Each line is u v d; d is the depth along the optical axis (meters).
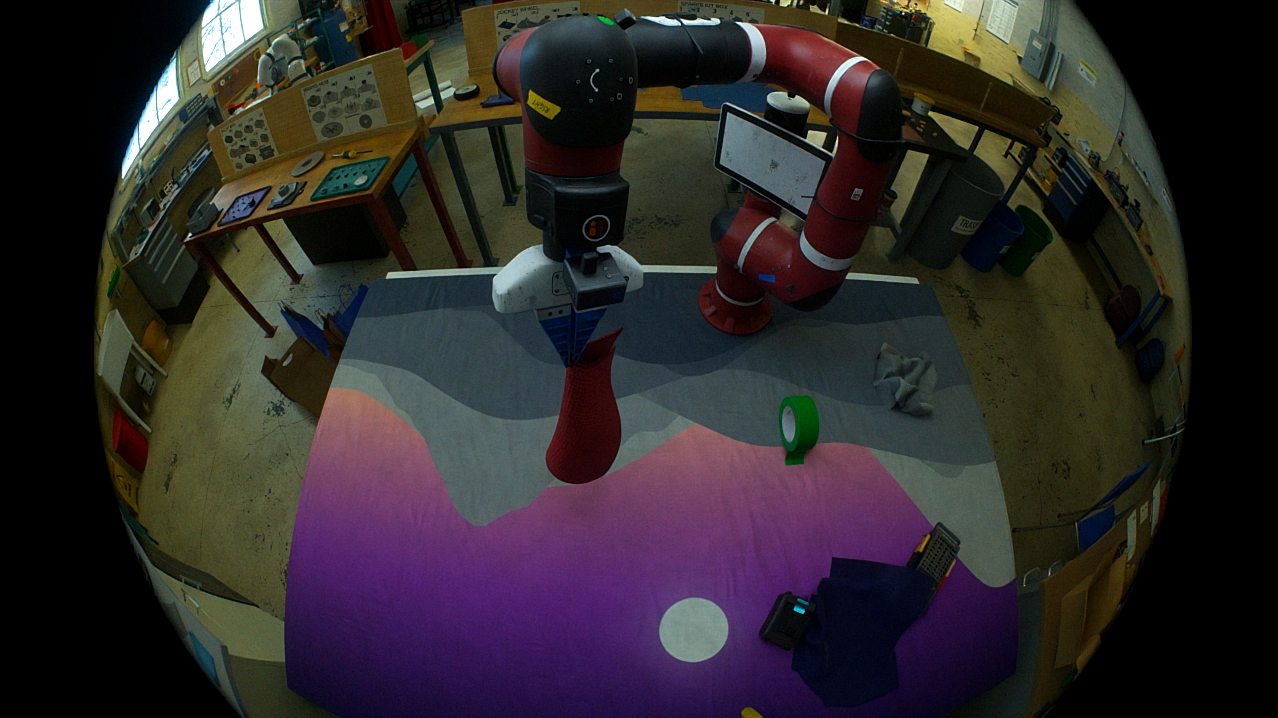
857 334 1.113
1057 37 2.006
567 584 0.762
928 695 0.563
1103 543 0.637
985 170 1.922
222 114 2.105
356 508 0.815
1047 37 2.207
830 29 1.586
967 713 0.705
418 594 0.722
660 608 0.738
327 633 0.629
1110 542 0.626
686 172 2.716
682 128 3.075
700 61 0.415
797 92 0.507
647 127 3.073
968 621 0.653
